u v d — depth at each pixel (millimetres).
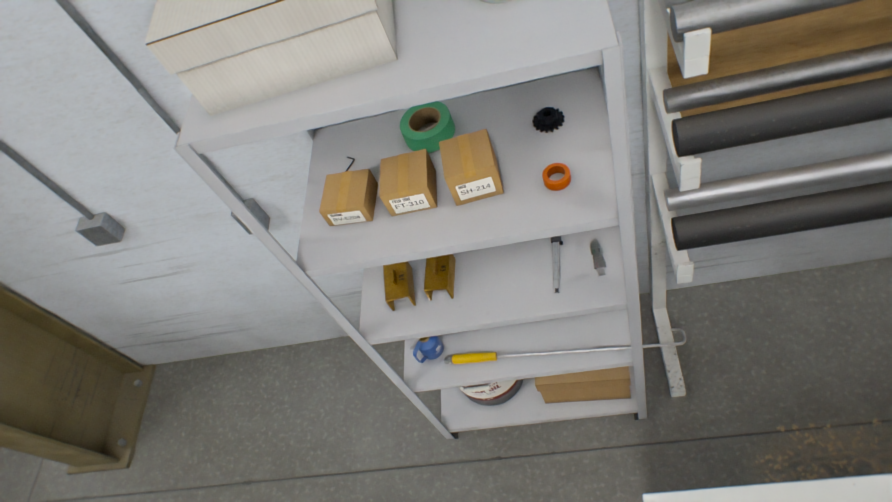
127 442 2855
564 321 2030
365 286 1845
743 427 2218
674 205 1690
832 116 1221
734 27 1032
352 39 1018
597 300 1622
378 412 2624
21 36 1503
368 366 2755
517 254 1763
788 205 1548
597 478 2257
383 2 1062
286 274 2413
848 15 1416
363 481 2482
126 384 3037
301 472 2573
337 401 2703
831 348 2281
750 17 1014
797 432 2162
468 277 1766
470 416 2403
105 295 2518
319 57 1039
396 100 1017
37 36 1504
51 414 2642
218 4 983
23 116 1715
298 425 2692
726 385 2310
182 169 1906
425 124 1595
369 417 2623
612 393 2242
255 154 1857
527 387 2405
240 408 2815
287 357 2895
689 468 2194
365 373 2740
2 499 2895
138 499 2706
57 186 1949
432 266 1746
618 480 2234
